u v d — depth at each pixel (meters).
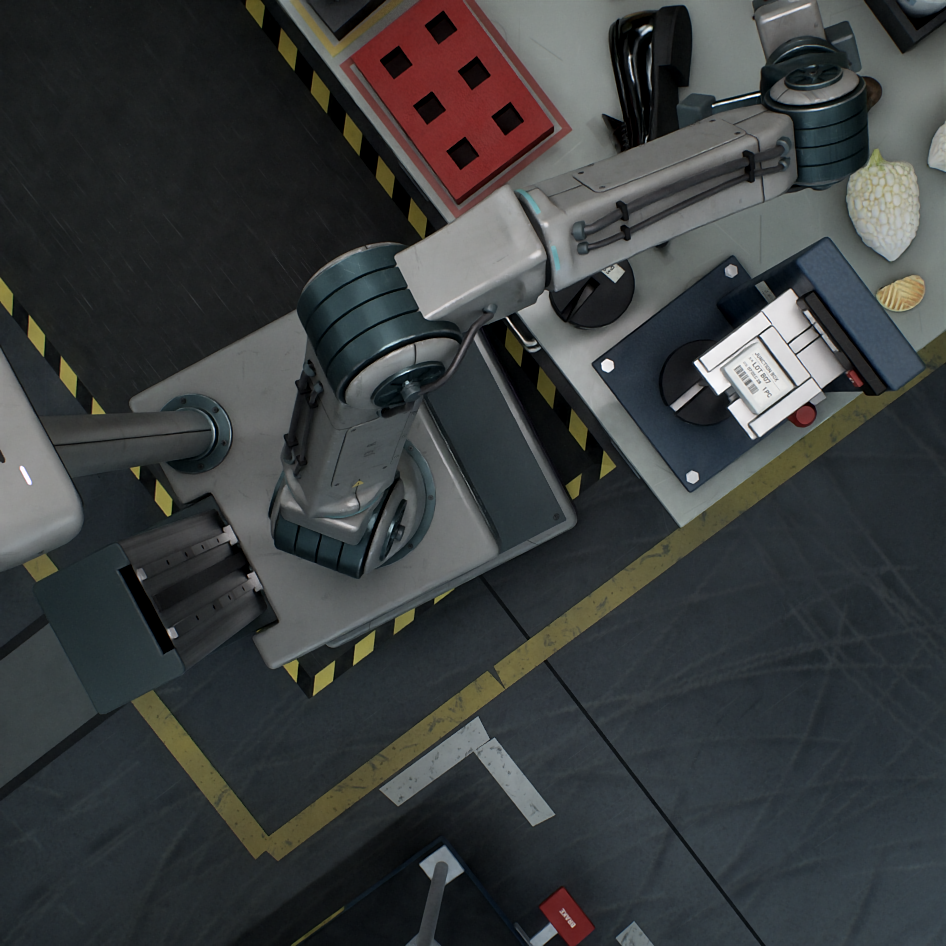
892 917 2.411
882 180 1.455
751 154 0.858
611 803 2.426
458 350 0.866
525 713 2.422
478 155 1.530
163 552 1.201
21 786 2.492
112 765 2.478
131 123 2.375
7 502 0.722
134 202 2.386
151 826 2.483
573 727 2.419
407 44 1.516
